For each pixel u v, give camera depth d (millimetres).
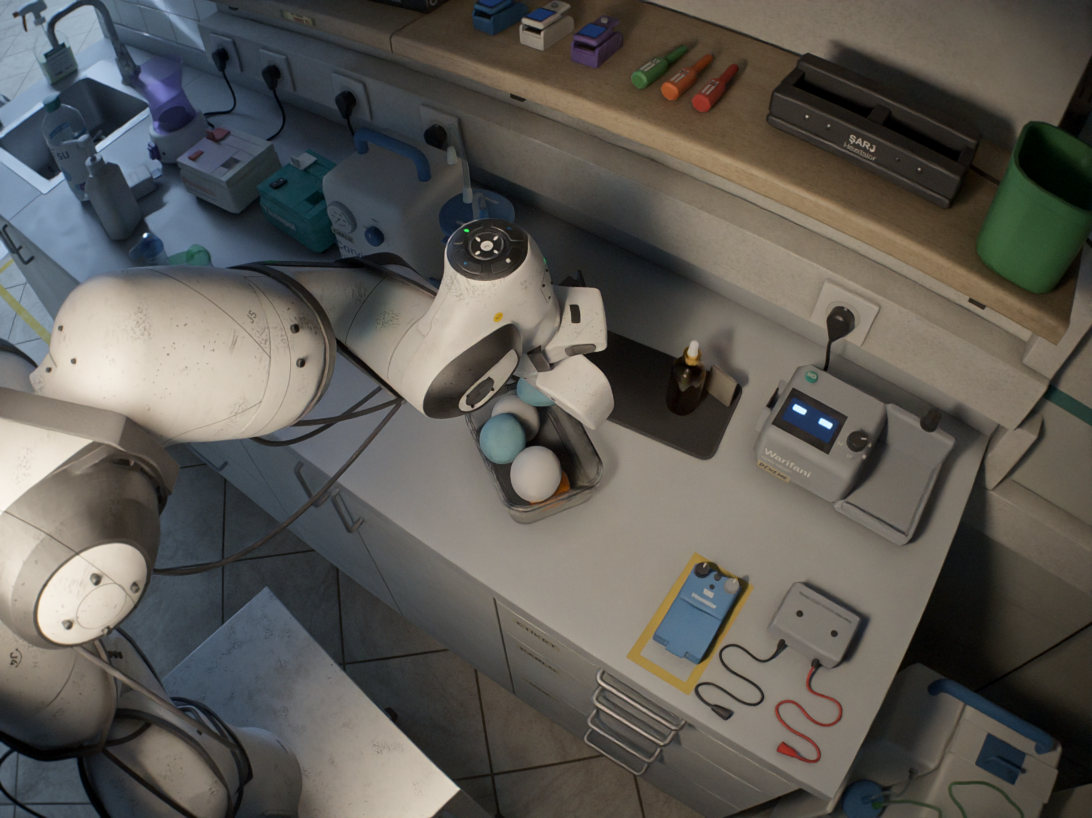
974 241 668
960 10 690
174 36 1670
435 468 1064
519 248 646
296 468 1167
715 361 1163
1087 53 629
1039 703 1491
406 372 659
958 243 665
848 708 864
